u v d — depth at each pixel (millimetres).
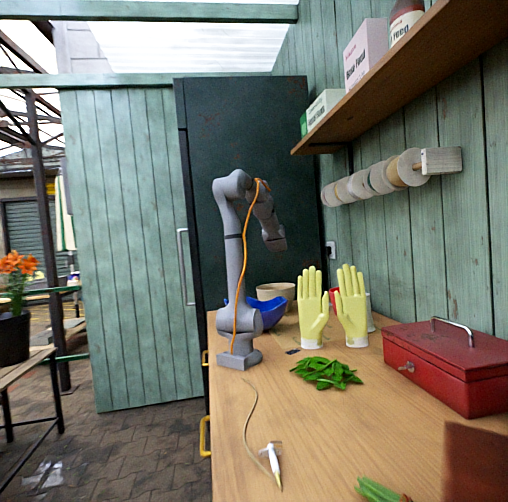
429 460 389
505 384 464
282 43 1823
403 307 915
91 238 2046
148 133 2073
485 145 610
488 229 620
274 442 434
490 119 592
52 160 5975
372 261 1064
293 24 1617
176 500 1358
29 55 2399
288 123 1382
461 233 683
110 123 2034
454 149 655
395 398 532
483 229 628
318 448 428
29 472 1614
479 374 456
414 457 396
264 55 1984
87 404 2268
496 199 595
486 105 597
